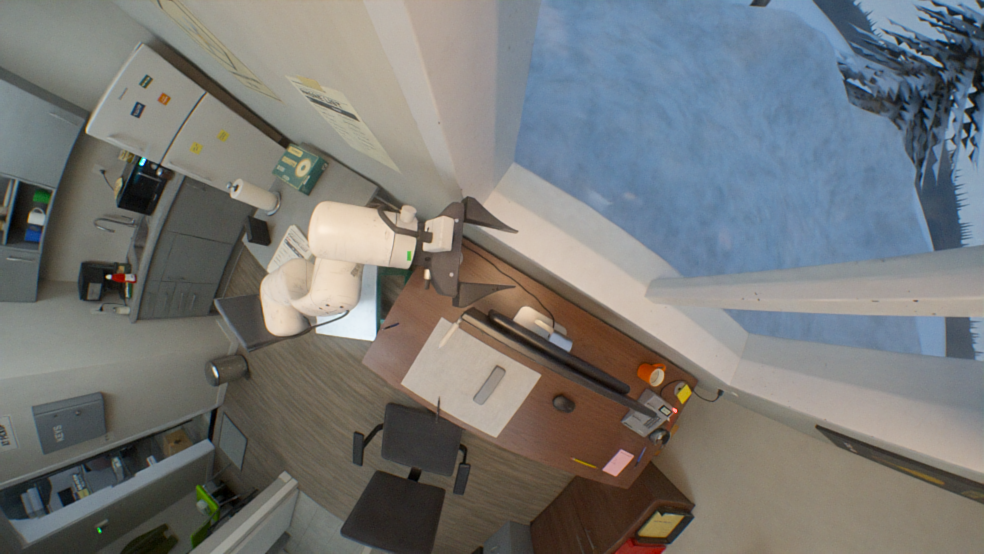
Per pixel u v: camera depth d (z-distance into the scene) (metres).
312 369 1.474
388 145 0.375
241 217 1.414
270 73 0.275
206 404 1.142
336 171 0.921
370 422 1.434
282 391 1.427
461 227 0.326
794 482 0.351
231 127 0.930
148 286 0.721
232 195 0.657
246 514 0.694
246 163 1.187
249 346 0.695
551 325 0.840
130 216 0.626
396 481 0.856
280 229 0.879
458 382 0.810
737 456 0.709
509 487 1.378
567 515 1.099
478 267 0.874
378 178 0.794
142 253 0.660
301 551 1.085
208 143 0.829
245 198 0.703
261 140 1.209
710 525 0.544
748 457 0.648
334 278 0.255
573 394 0.813
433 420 1.044
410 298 0.853
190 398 0.960
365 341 1.525
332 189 0.909
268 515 0.843
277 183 0.912
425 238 0.229
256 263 1.576
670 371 0.827
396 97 0.207
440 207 0.659
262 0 0.095
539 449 0.777
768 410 0.522
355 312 0.935
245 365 1.402
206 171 0.904
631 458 0.759
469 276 0.869
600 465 0.763
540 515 1.311
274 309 0.330
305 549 1.100
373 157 0.517
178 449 0.883
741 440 0.752
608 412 0.802
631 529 0.690
